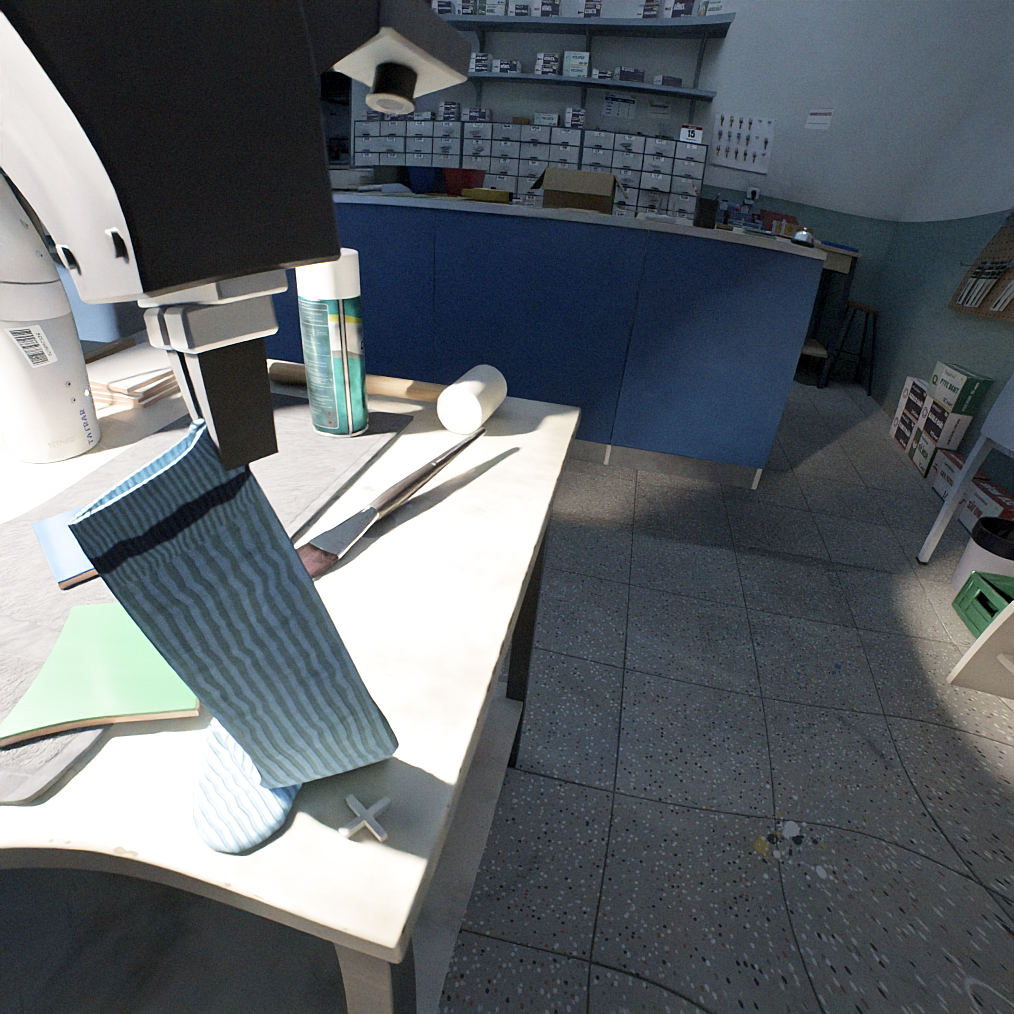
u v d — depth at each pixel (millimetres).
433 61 164
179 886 236
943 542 1950
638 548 1787
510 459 603
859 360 3619
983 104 2905
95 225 116
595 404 2159
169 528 159
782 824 997
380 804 262
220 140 110
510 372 2176
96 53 96
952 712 1248
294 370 722
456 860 747
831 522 2018
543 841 971
